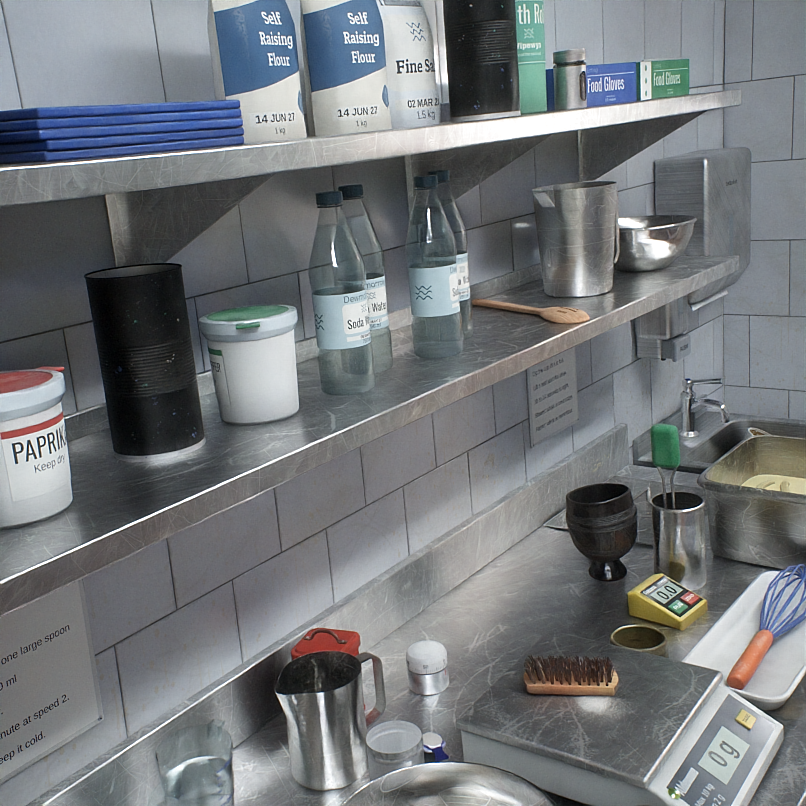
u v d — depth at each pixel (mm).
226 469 1087
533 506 2136
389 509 1781
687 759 1290
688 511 1798
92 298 1115
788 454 2125
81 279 1256
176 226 1229
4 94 1164
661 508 1813
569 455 2279
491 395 2017
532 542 2093
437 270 1464
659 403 2659
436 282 1467
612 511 1836
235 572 1499
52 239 1222
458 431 1934
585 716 1355
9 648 1213
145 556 1366
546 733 1326
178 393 1138
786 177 2772
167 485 1055
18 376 1025
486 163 1661
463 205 1889
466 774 1220
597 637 1706
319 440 1161
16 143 951
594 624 1749
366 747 1324
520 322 1699
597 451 2351
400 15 1441
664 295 1880
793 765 1364
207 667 1471
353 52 1304
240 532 1500
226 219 1433
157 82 1325
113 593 1330
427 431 1854
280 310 1268
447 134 1310
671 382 2709
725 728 1356
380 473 1754
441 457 1896
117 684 1348
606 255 1858
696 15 2629
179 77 1352
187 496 1017
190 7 1359
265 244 1496
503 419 2060
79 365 1263
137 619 1365
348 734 1375
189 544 1425
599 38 2245
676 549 1819
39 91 1197
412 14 1465
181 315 1135
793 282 2824
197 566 1440
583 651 1511
